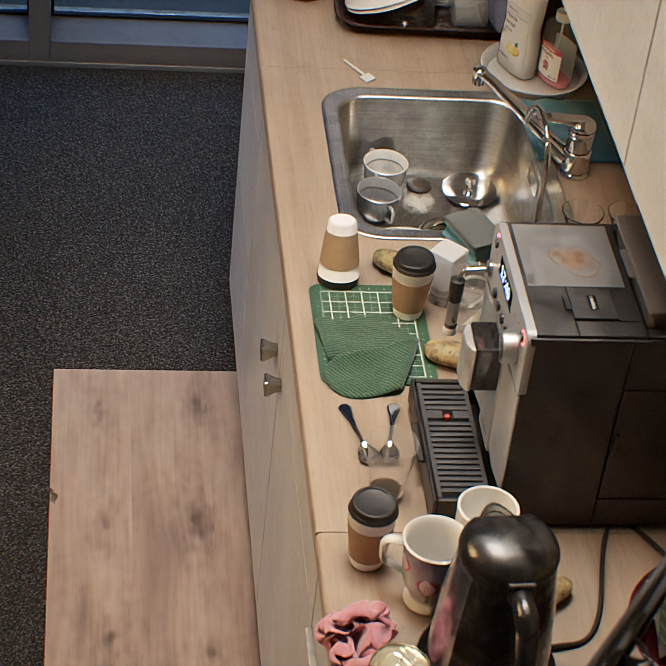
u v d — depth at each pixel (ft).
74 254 14.833
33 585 12.103
